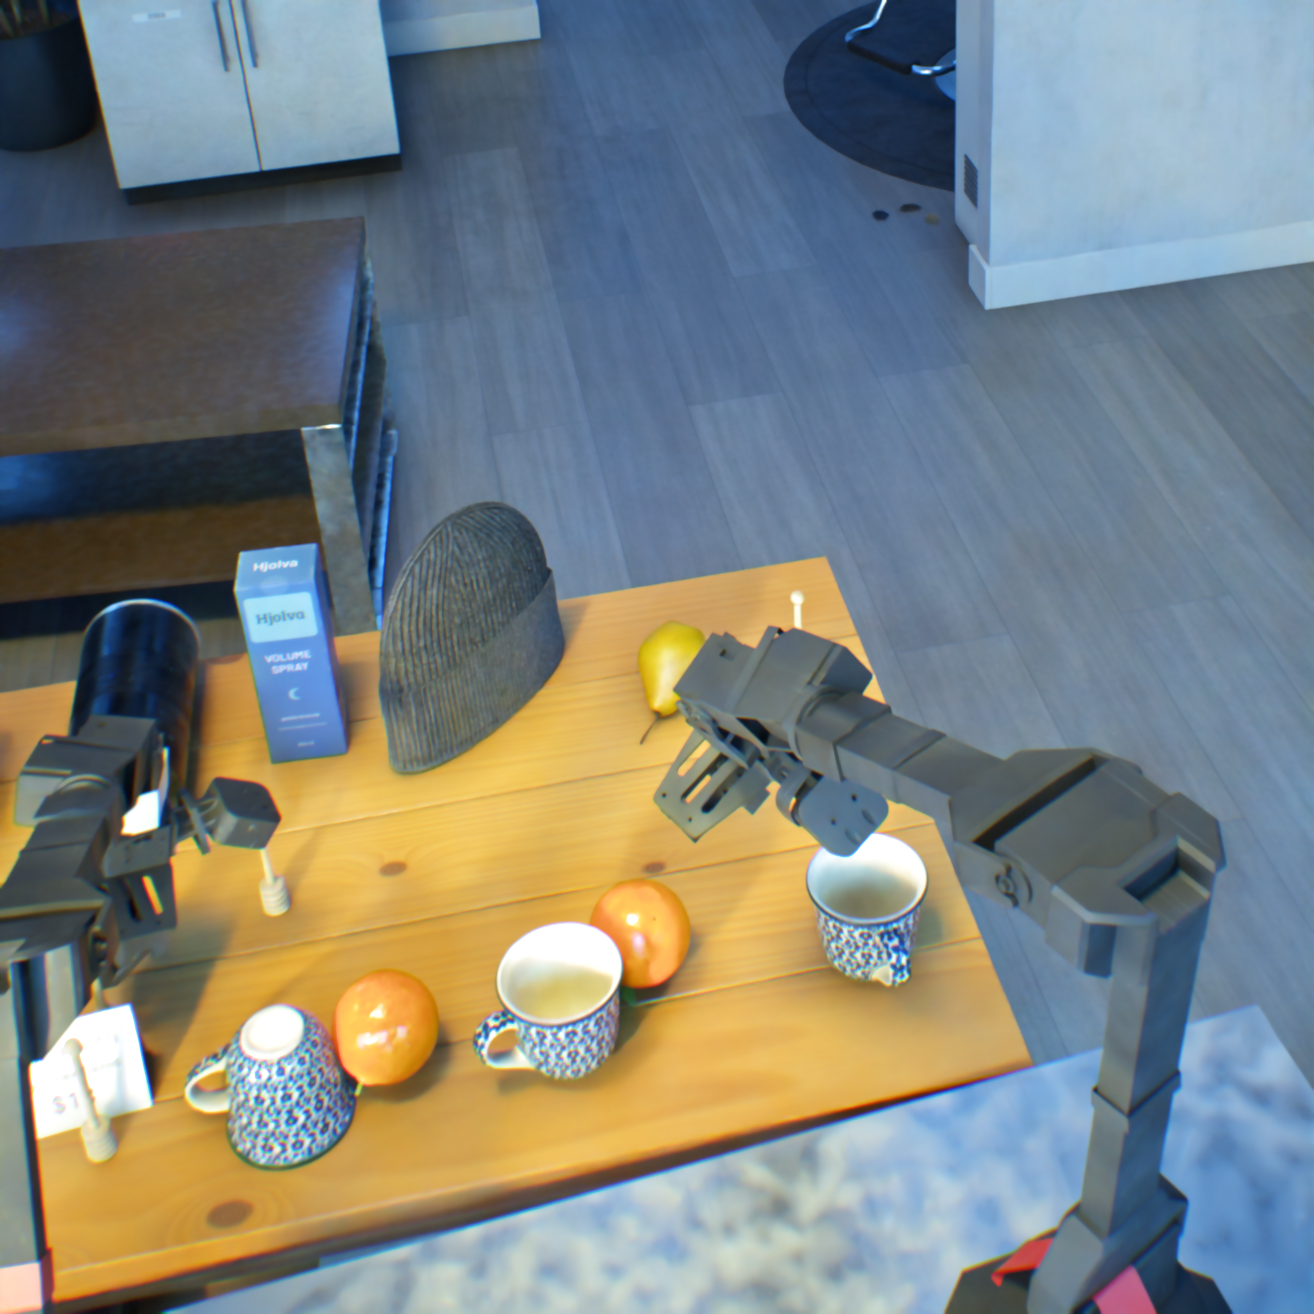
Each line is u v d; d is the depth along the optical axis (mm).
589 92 4896
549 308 3958
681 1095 1395
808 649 1170
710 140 4618
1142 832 973
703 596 1886
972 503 3313
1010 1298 1151
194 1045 1452
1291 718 2823
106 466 3236
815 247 4132
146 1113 1402
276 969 1511
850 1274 1258
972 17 3858
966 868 987
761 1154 1338
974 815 1002
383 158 4529
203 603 3171
